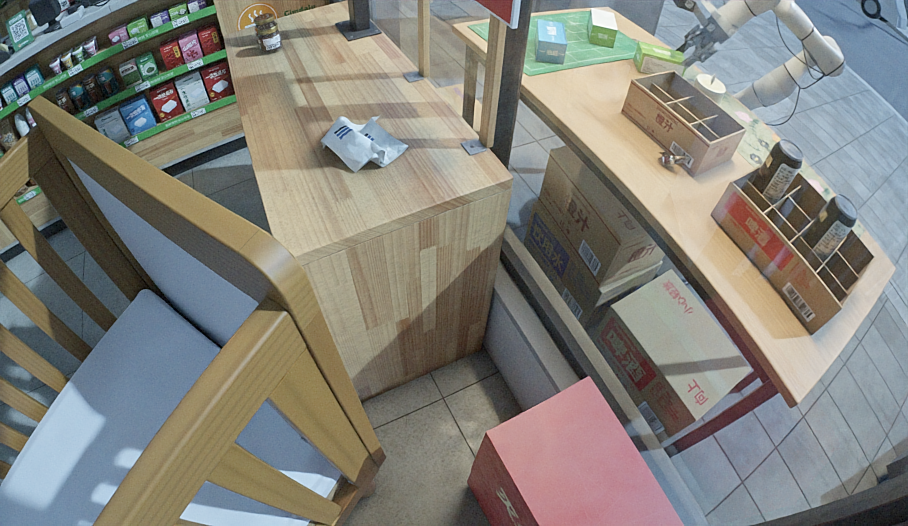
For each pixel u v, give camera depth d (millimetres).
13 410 1156
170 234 464
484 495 973
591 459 679
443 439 1245
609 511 628
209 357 914
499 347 1285
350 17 1143
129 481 295
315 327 448
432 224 815
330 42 1124
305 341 446
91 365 873
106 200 674
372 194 787
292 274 380
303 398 498
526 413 726
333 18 1221
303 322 422
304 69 1040
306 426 537
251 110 942
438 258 908
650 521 613
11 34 956
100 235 852
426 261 896
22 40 1002
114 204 646
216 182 1823
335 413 609
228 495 744
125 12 1245
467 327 1231
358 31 1148
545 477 664
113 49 1242
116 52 1258
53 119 507
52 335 799
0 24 1611
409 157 844
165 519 322
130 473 299
